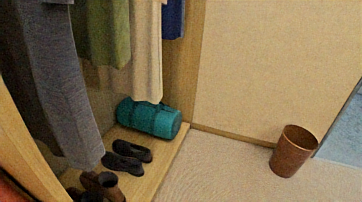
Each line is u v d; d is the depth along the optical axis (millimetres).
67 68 269
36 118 330
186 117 1280
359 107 1809
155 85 656
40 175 181
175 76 1150
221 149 1143
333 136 1270
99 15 372
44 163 186
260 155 1095
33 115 325
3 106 131
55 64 248
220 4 858
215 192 850
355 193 802
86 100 331
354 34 662
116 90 718
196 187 876
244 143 1202
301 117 967
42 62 239
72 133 323
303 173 939
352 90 770
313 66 810
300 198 786
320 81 827
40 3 198
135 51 591
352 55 702
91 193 591
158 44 652
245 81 1011
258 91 1007
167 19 790
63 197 223
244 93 1048
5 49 288
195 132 1293
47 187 193
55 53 241
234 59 975
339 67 752
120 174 853
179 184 889
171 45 1055
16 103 367
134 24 545
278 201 782
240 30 885
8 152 192
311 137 876
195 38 979
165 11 769
